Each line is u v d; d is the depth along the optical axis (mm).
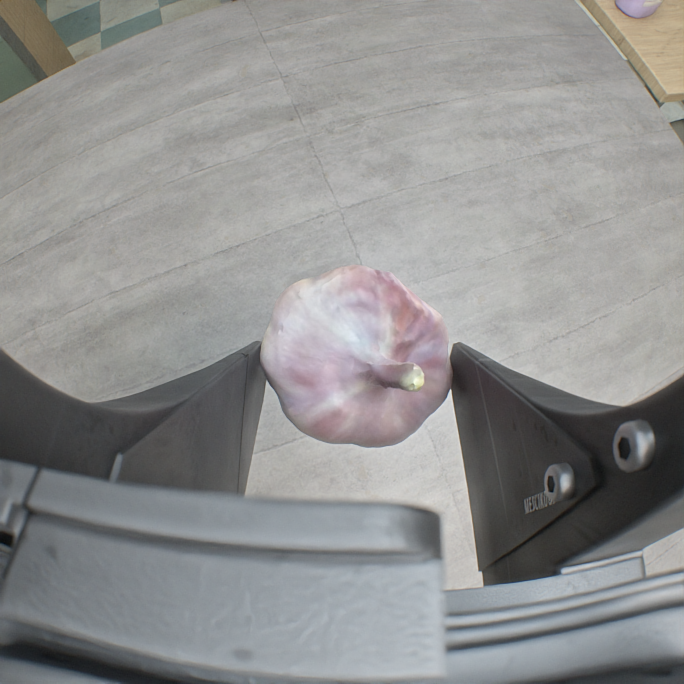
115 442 59
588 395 418
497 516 97
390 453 406
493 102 487
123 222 450
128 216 451
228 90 486
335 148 468
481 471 111
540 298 437
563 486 61
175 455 78
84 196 457
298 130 473
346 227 449
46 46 1178
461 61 500
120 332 426
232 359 118
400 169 464
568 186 465
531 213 457
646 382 420
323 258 443
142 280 437
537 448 76
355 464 404
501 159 470
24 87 1039
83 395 412
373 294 122
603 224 457
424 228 450
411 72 494
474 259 444
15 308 430
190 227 448
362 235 448
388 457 405
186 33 510
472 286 439
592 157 475
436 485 400
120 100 485
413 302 128
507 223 453
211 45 503
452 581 381
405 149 469
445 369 131
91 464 53
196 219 450
